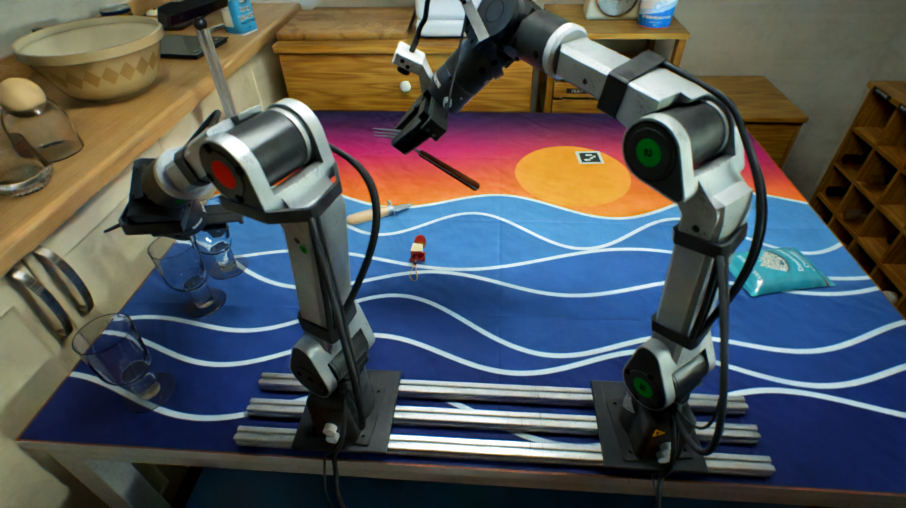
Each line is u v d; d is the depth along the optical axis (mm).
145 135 1012
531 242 1005
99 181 897
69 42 1157
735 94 1667
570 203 1107
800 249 968
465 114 1475
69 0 1390
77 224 876
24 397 792
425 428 694
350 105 1572
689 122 420
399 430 693
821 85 1824
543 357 783
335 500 1082
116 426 708
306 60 1488
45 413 728
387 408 691
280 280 936
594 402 690
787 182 1151
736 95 1660
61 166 900
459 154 1290
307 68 1504
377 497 1085
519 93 1503
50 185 850
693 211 442
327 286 404
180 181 505
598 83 481
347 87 1534
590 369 764
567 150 1293
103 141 973
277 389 742
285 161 423
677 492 669
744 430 662
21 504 792
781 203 1088
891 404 705
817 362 763
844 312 840
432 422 692
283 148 418
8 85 839
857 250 1470
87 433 701
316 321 527
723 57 1787
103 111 1083
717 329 818
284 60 1494
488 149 1307
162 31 1116
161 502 930
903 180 1311
